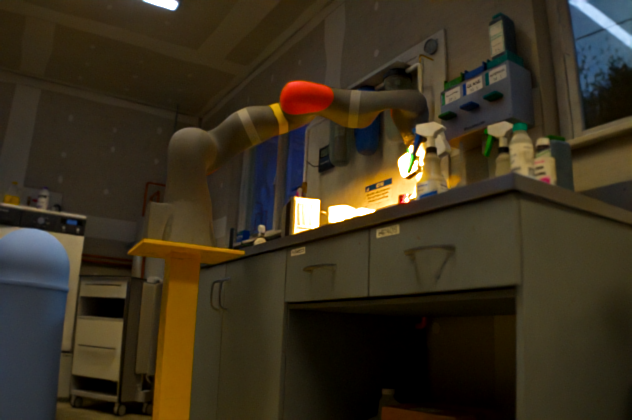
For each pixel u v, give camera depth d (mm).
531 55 1835
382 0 2721
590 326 1108
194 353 2400
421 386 2010
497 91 1737
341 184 2743
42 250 2664
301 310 1782
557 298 1053
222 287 2227
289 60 3581
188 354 1684
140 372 3117
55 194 4215
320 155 2926
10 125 4105
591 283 1137
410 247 1266
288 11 3325
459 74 2145
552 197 1085
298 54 3476
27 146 4159
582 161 1602
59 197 4229
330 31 3150
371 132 2425
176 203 1743
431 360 2024
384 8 2693
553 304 1042
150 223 1703
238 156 4232
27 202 4053
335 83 2998
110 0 3213
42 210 3497
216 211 4304
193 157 1758
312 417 1731
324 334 1814
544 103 1772
